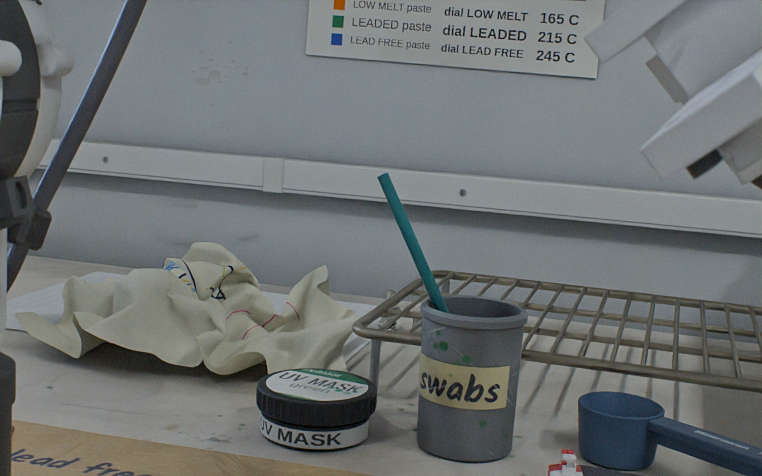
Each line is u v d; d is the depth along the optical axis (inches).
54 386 19.68
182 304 20.85
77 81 31.80
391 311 22.01
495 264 29.02
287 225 30.55
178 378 20.65
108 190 32.00
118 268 30.98
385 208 29.67
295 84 29.92
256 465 16.21
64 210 32.51
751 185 26.92
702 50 7.05
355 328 20.03
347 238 30.10
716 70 7.05
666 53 7.18
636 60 27.29
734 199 26.53
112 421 17.99
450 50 28.51
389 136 29.36
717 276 27.44
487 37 28.19
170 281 21.02
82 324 20.53
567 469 15.44
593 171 27.96
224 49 30.37
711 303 24.45
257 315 23.26
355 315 21.52
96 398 19.14
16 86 9.75
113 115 31.62
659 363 24.08
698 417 20.26
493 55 28.21
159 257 31.83
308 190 29.56
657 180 27.54
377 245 29.88
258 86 30.23
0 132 9.56
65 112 32.05
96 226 32.28
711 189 27.20
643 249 27.87
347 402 17.07
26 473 15.42
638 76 27.33
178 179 30.62
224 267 23.64
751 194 26.95
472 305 18.29
